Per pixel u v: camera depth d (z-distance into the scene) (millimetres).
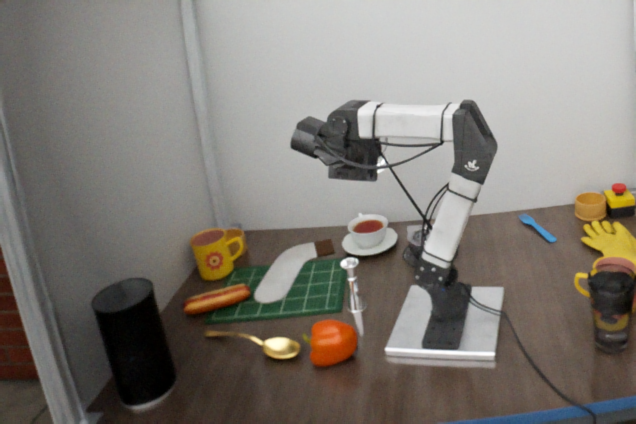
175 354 899
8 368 1615
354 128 934
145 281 836
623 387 793
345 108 942
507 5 1394
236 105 1361
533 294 1074
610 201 1370
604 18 1422
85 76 886
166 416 751
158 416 751
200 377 842
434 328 949
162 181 1117
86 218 840
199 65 1315
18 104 715
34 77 755
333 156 939
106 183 912
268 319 1014
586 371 838
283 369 869
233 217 1395
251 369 867
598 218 1367
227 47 1341
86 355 780
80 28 883
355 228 1309
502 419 755
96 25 933
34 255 678
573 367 851
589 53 1429
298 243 1332
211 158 1341
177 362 877
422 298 1057
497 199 1456
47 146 768
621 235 1254
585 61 1431
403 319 989
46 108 775
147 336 776
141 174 1036
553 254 1225
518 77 1420
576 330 948
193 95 1318
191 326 984
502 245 1284
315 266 1216
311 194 1407
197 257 1140
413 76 1394
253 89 1360
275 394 808
